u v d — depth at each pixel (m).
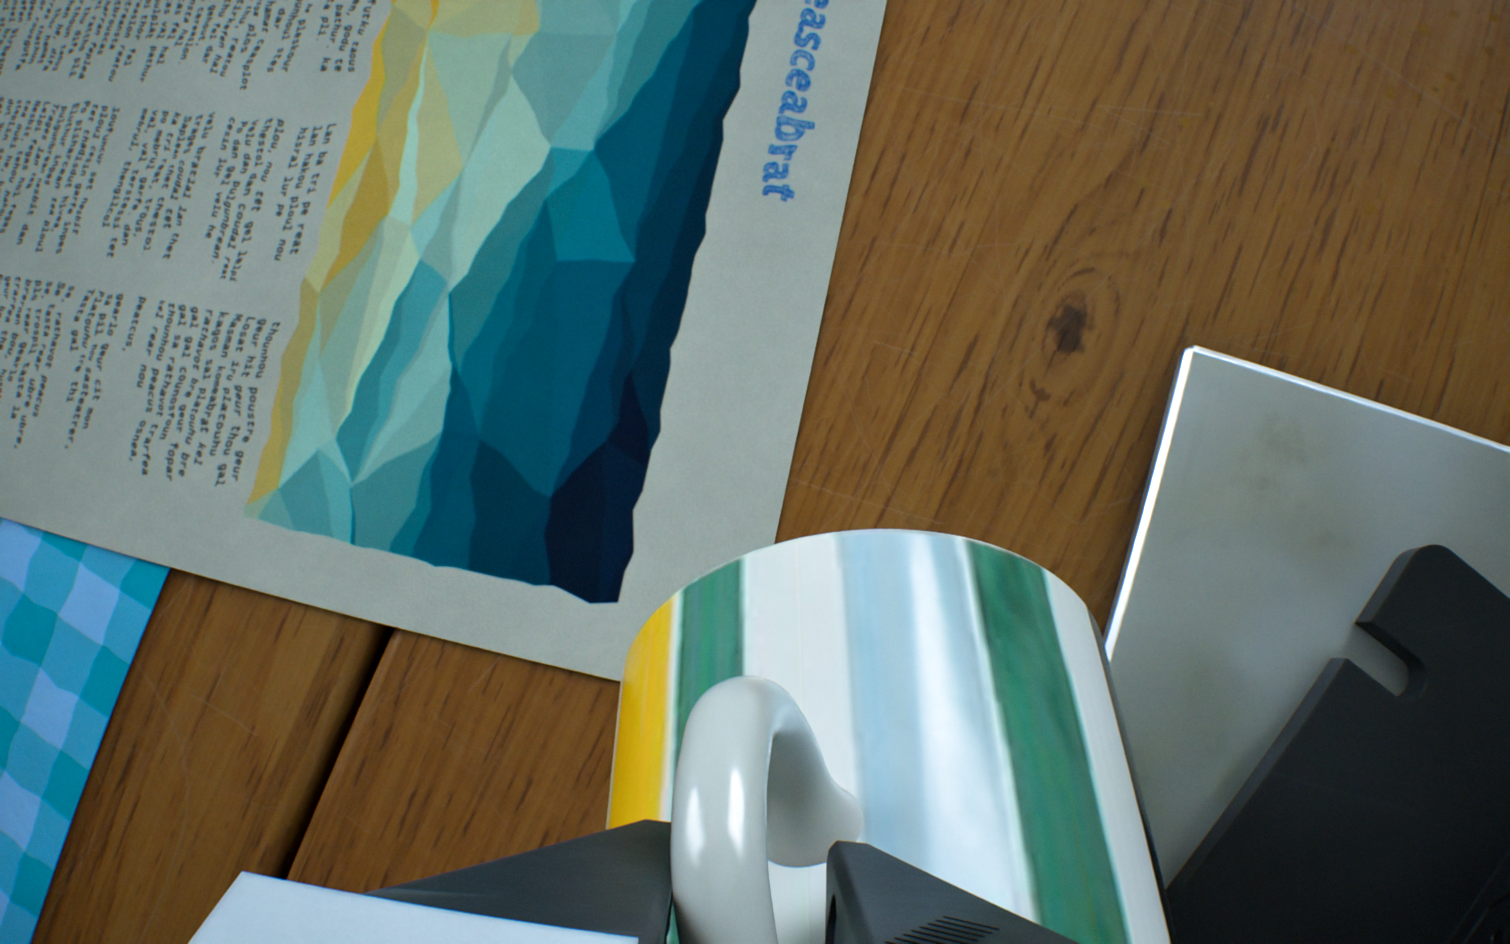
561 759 0.240
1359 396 0.232
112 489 0.259
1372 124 0.239
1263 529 0.221
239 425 0.257
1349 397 0.223
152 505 0.257
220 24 0.274
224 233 0.265
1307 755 0.205
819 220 0.249
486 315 0.255
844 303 0.247
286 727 0.247
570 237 0.255
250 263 0.263
